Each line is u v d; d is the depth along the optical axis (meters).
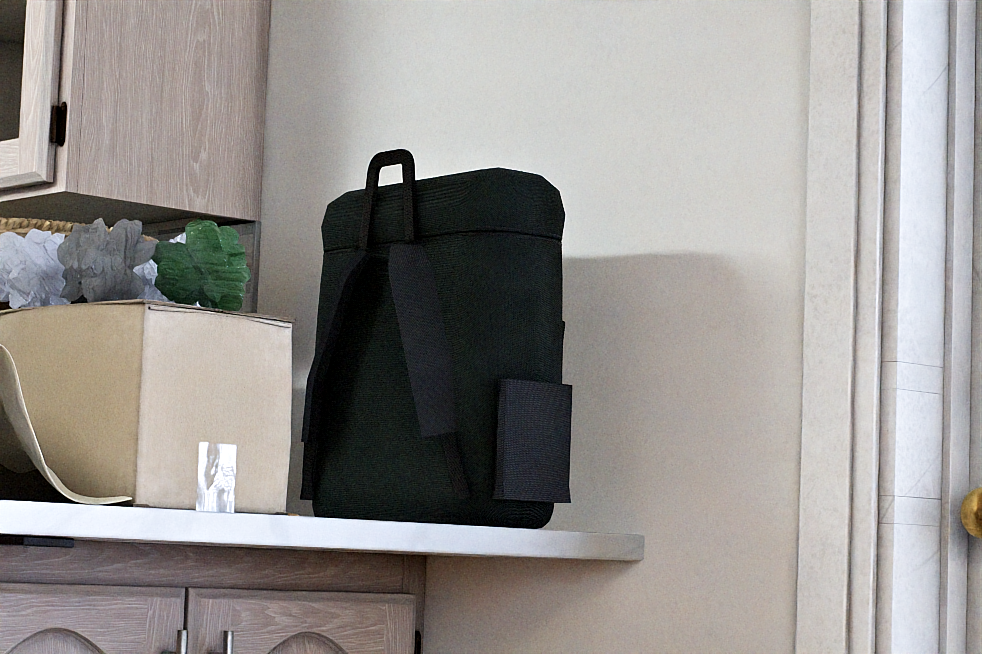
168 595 2.758
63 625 2.658
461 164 3.077
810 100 2.646
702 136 2.781
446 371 2.676
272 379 2.452
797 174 2.673
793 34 2.696
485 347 2.666
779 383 2.663
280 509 2.454
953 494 2.586
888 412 2.551
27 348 2.454
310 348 3.263
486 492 2.648
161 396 2.345
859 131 2.601
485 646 2.962
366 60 3.234
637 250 2.839
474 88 3.073
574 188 2.925
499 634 2.946
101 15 3.202
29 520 2.230
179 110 3.281
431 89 3.133
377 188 2.818
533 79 2.995
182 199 3.277
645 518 2.789
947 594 2.572
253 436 2.429
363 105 3.230
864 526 2.546
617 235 2.865
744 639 2.665
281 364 2.463
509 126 3.019
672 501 2.762
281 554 2.895
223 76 3.335
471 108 3.073
